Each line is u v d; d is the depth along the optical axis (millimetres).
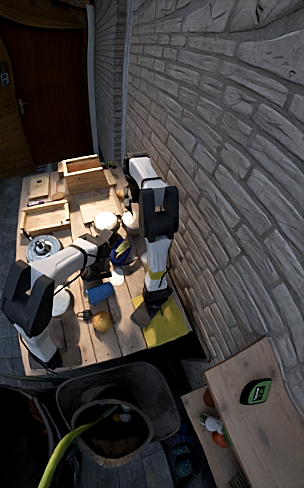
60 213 913
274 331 368
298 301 295
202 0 261
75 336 612
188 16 298
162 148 730
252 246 406
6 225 2067
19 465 636
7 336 1378
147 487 785
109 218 815
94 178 975
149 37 504
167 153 700
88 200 968
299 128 218
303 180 247
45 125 2212
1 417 709
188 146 554
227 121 374
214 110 399
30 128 2157
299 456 231
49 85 1781
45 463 580
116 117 1409
